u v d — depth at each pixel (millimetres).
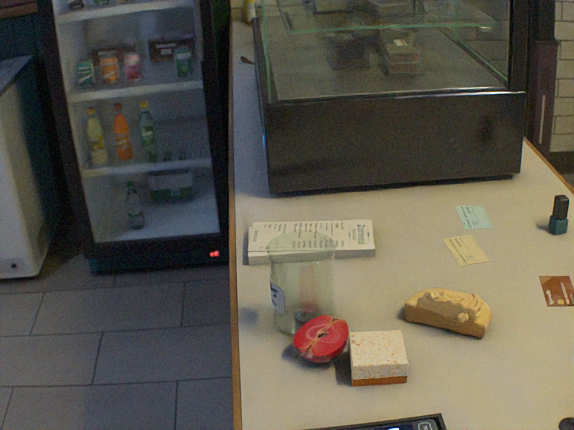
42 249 2863
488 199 1314
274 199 1359
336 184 1347
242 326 1009
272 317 1025
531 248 1150
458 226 1230
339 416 836
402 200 1328
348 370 912
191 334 2458
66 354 2370
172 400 2154
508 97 1284
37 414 2089
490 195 1329
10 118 2544
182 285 2738
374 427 766
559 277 1065
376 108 1276
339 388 882
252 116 1774
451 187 1367
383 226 1245
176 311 2585
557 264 1100
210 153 2557
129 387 2213
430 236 1205
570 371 868
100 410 2113
